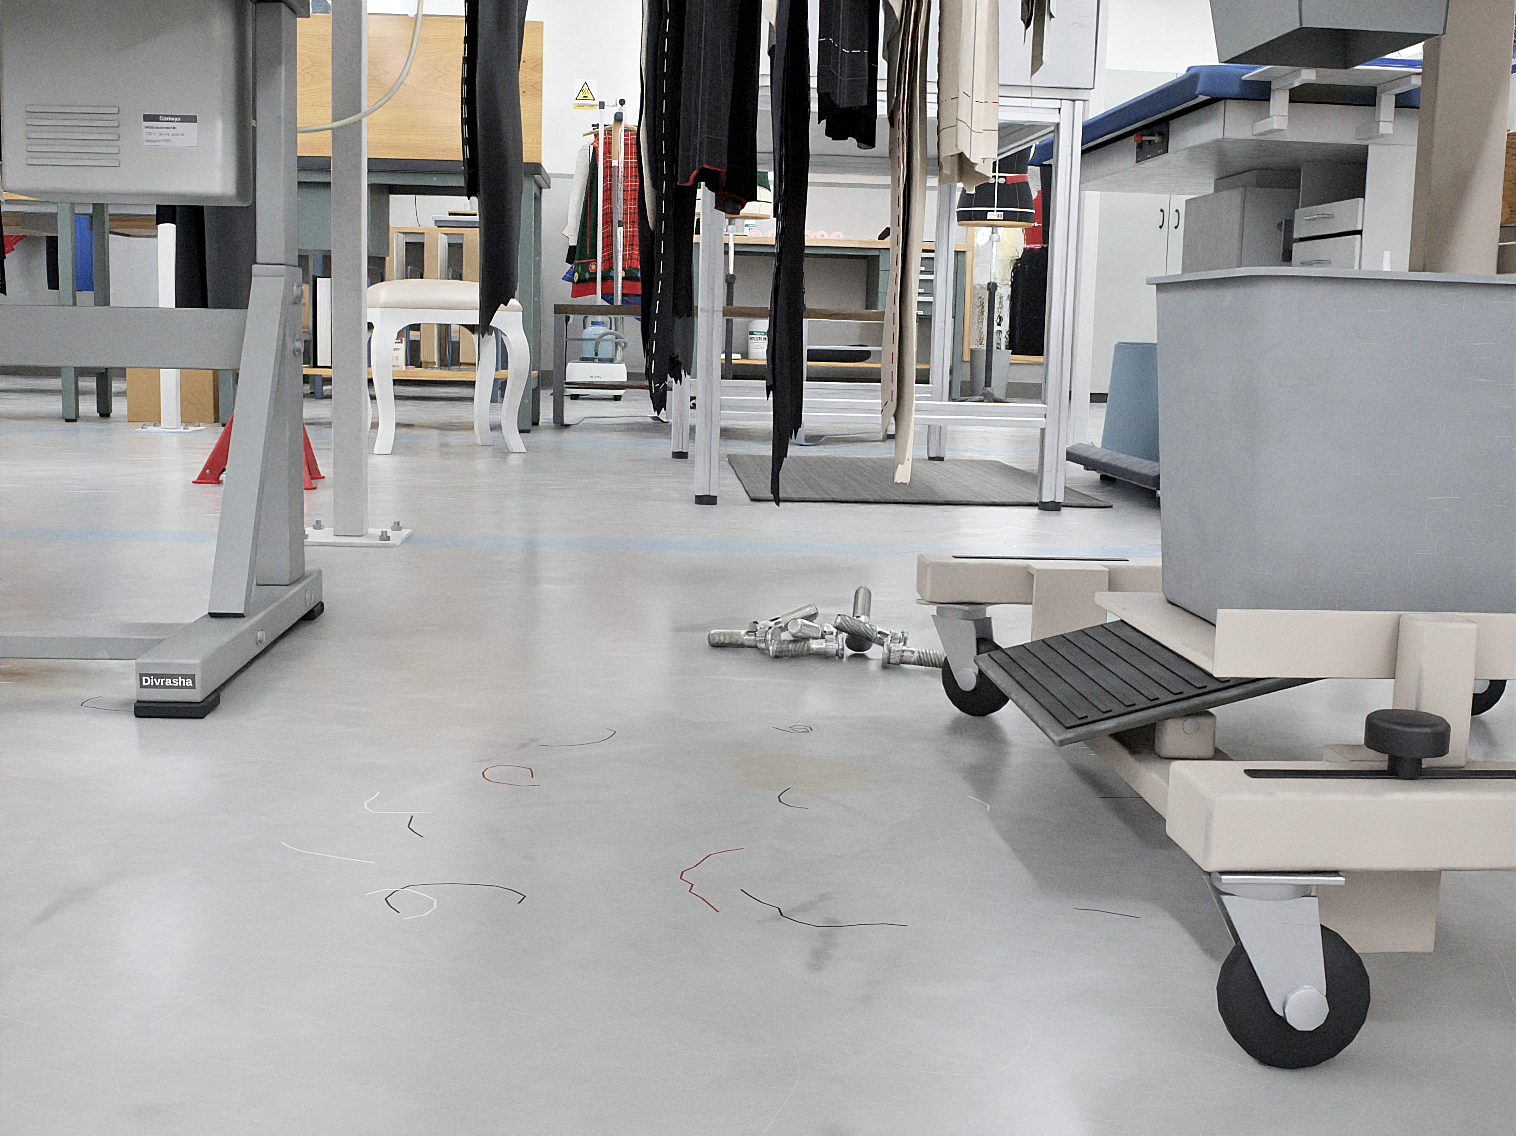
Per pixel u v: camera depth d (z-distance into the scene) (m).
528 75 5.399
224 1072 0.781
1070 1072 0.808
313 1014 0.851
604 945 0.961
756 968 0.933
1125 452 4.464
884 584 2.395
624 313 5.773
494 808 1.229
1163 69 10.014
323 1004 0.865
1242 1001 0.804
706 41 2.041
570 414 6.870
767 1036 0.842
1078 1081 0.798
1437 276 0.828
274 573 1.885
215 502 3.229
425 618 2.016
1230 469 0.894
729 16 2.099
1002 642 1.961
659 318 2.165
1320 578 0.862
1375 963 0.961
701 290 3.362
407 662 1.751
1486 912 1.052
